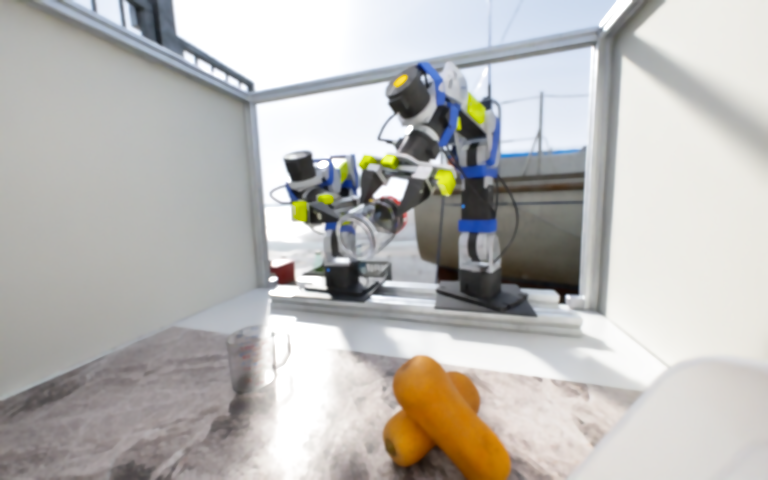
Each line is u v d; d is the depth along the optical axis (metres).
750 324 0.309
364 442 0.309
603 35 0.575
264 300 0.805
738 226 0.323
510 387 0.392
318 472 0.276
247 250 0.894
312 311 0.708
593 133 0.612
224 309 0.743
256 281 0.933
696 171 0.380
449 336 0.552
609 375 0.415
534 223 2.009
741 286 0.319
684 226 0.400
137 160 0.589
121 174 0.561
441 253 2.626
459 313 0.594
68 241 0.485
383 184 0.456
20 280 0.432
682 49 0.404
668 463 0.155
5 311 0.418
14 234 0.426
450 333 0.564
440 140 0.446
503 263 2.342
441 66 0.689
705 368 0.151
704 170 0.368
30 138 0.442
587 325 0.579
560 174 1.876
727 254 0.336
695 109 0.382
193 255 0.713
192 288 0.710
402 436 0.269
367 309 0.667
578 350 0.485
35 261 0.447
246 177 0.890
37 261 0.450
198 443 0.315
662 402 0.161
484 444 0.244
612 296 0.589
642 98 0.492
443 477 0.267
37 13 0.450
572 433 0.312
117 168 0.555
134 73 0.584
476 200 0.603
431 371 0.261
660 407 0.161
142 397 0.397
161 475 0.279
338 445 0.306
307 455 0.295
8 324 0.421
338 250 0.711
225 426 0.339
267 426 0.337
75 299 0.494
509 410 0.349
